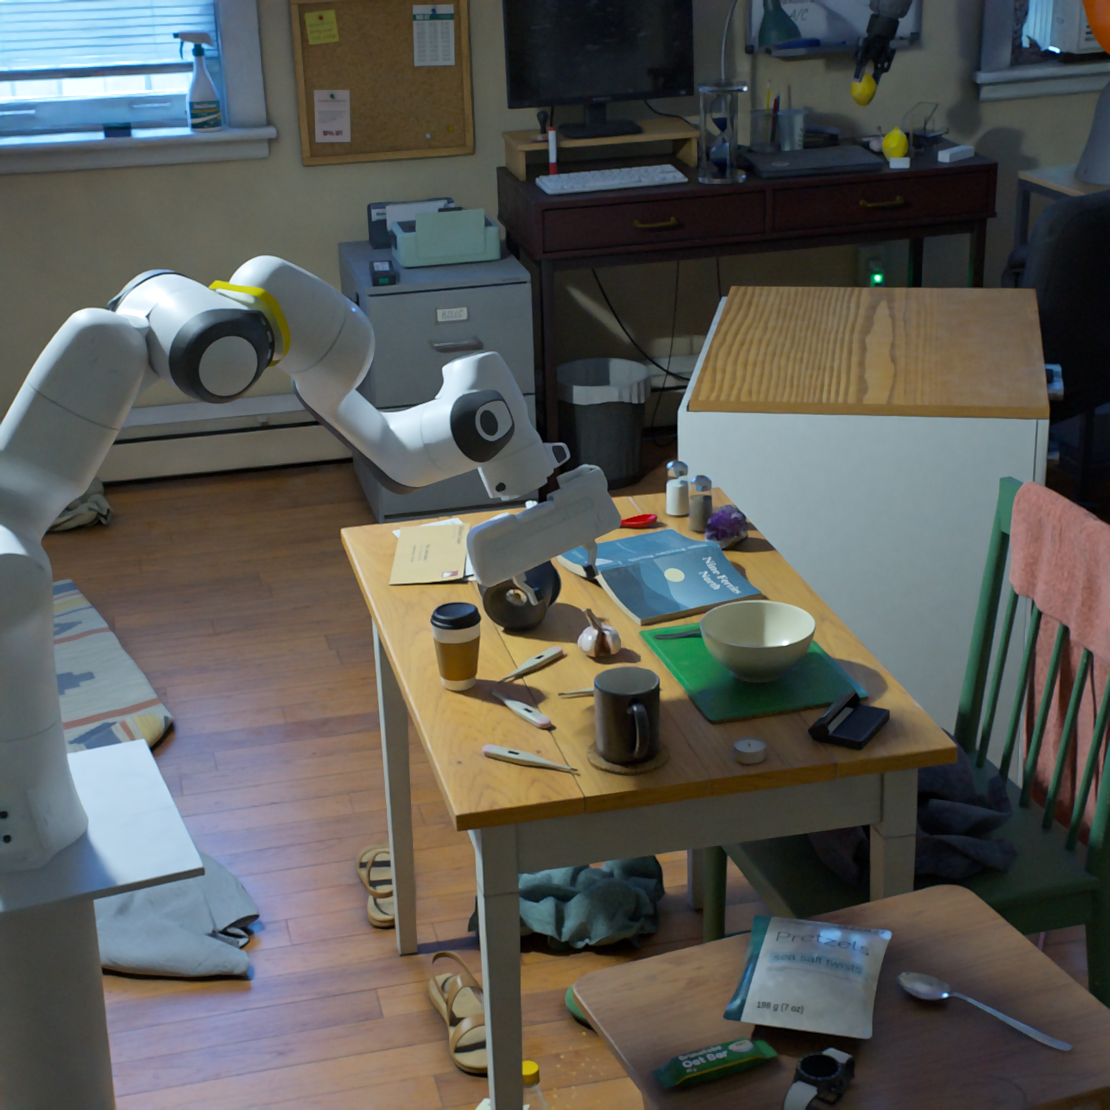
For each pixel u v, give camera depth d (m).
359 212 5.608
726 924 3.591
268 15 5.379
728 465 3.752
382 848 3.826
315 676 4.547
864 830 2.802
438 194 5.639
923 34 5.792
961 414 3.644
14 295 5.482
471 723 2.667
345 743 4.251
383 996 3.425
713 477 3.765
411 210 5.452
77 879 2.346
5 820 2.371
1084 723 3.011
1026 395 3.676
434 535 3.253
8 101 5.373
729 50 5.683
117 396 2.276
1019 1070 2.112
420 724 2.670
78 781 2.557
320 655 4.646
